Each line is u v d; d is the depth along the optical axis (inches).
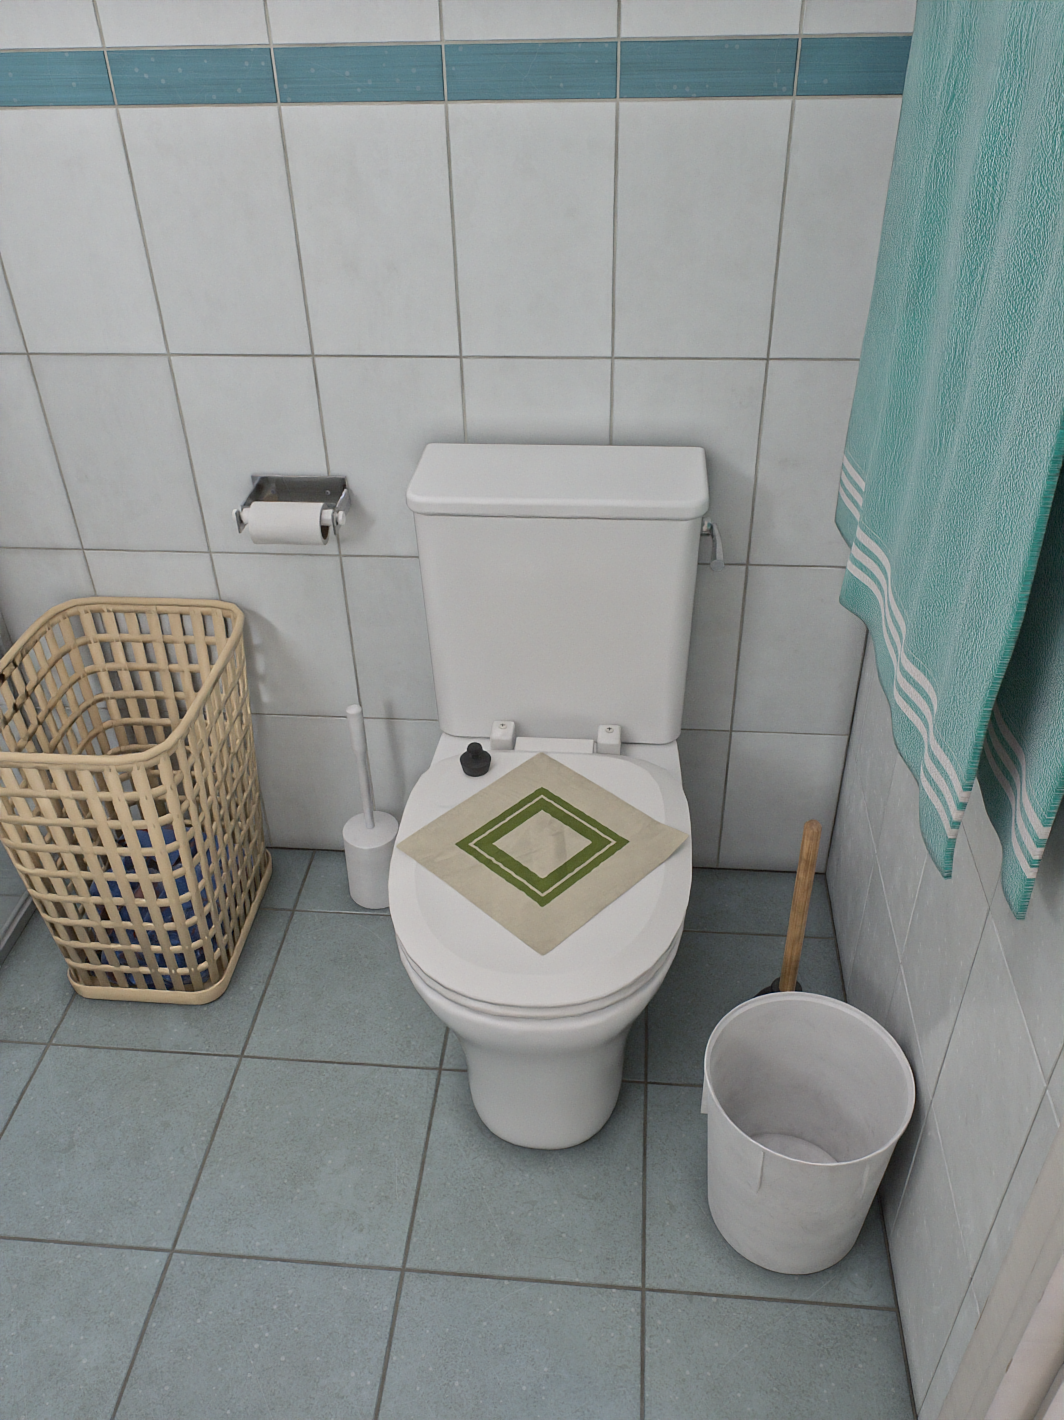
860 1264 55.86
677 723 63.54
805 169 52.57
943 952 48.62
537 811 57.13
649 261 55.59
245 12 50.99
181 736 59.15
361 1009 69.39
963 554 35.62
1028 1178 37.73
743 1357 52.47
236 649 67.02
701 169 52.98
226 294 58.49
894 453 44.41
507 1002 47.88
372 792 77.53
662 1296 54.83
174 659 72.44
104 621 70.78
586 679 61.79
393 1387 51.79
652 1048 66.54
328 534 63.32
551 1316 54.20
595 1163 60.63
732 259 55.18
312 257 56.99
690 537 56.25
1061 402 27.12
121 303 59.28
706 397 59.27
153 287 58.68
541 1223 57.98
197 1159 61.41
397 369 59.95
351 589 68.14
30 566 69.35
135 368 61.29
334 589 68.26
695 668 69.13
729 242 54.74
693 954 72.30
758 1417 50.41
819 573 64.61
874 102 50.73
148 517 66.57
